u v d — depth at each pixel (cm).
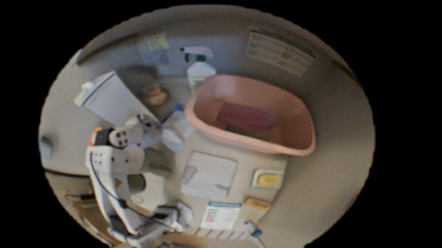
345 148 7.3
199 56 19.9
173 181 27.7
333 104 11.6
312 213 6.5
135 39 12.2
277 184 25.8
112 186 5.6
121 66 20.9
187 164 28.6
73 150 14.7
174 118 31.4
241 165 29.4
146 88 29.8
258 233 11.7
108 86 11.3
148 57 24.4
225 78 28.1
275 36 7.2
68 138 12.0
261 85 27.2
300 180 19.2
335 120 11.6
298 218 9.0
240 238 63.4
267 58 18.3
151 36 12.9
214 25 8.9
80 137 18.1
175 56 26.5
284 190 23.3
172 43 18.8
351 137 5.7
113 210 5.6
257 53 17.8
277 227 11.8
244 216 22.2
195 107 23.2
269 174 25.7
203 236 69.3
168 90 42.1
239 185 27.0
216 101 37.7
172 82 43.4
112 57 13.0
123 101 17.5
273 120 29.4
